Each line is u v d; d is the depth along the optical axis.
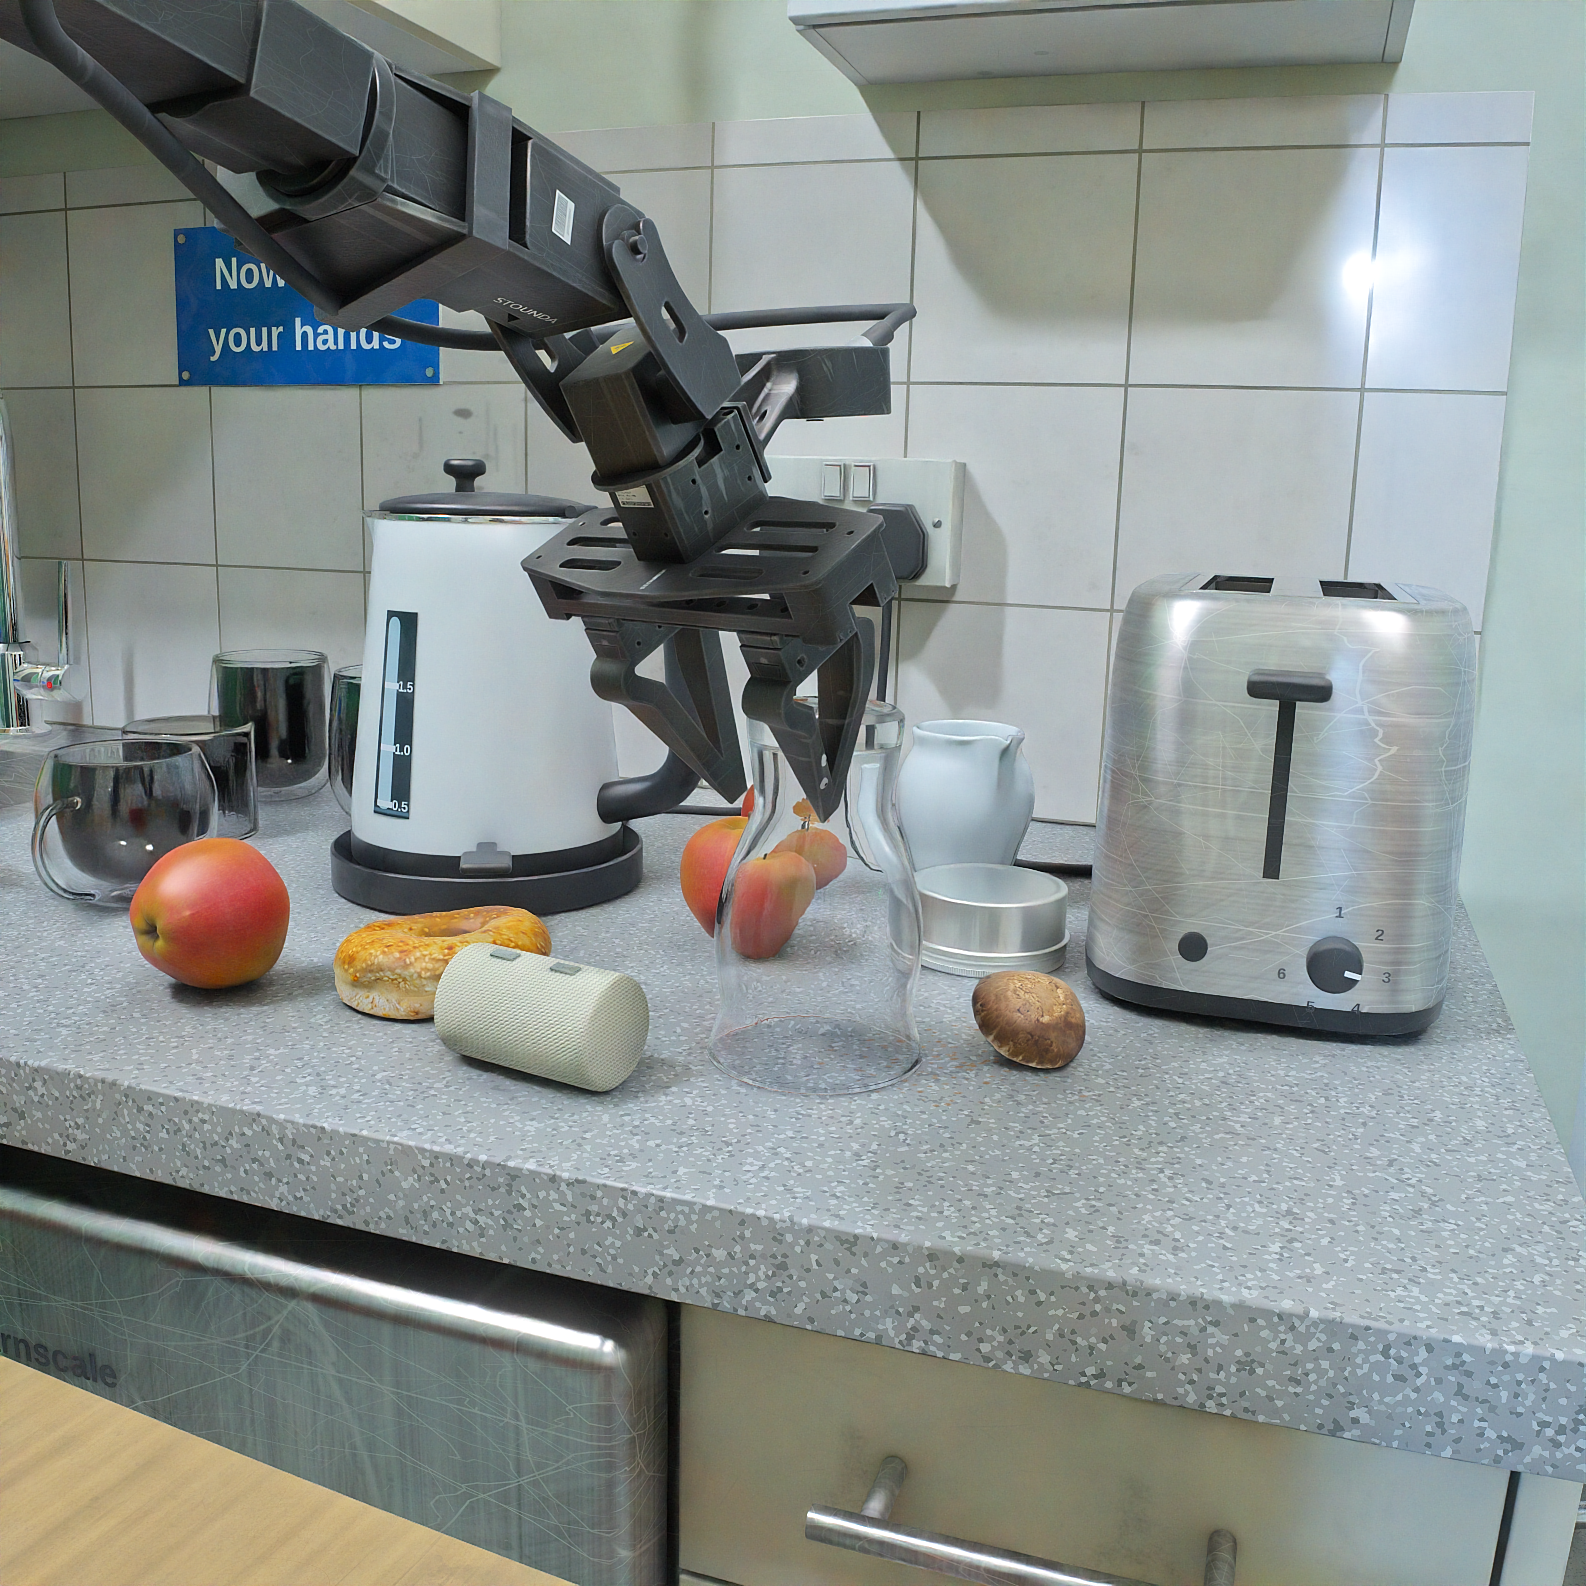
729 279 1.045
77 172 1.212
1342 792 0.608
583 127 1.066
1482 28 0.867
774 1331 0.523
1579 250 0.873
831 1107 0.552
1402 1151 0.524
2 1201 0.591
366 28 0.980
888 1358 0.510
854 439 1.038
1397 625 0.599
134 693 1.292
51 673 1.217
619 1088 0.563
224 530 1.228
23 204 1.236
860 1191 0.486
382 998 0.622
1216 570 0.974
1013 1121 0.543
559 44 1.060
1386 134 0.891
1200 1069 0.597
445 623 0.763
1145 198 0.944
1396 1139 0.534
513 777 0.776
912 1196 0.483
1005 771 0.786
